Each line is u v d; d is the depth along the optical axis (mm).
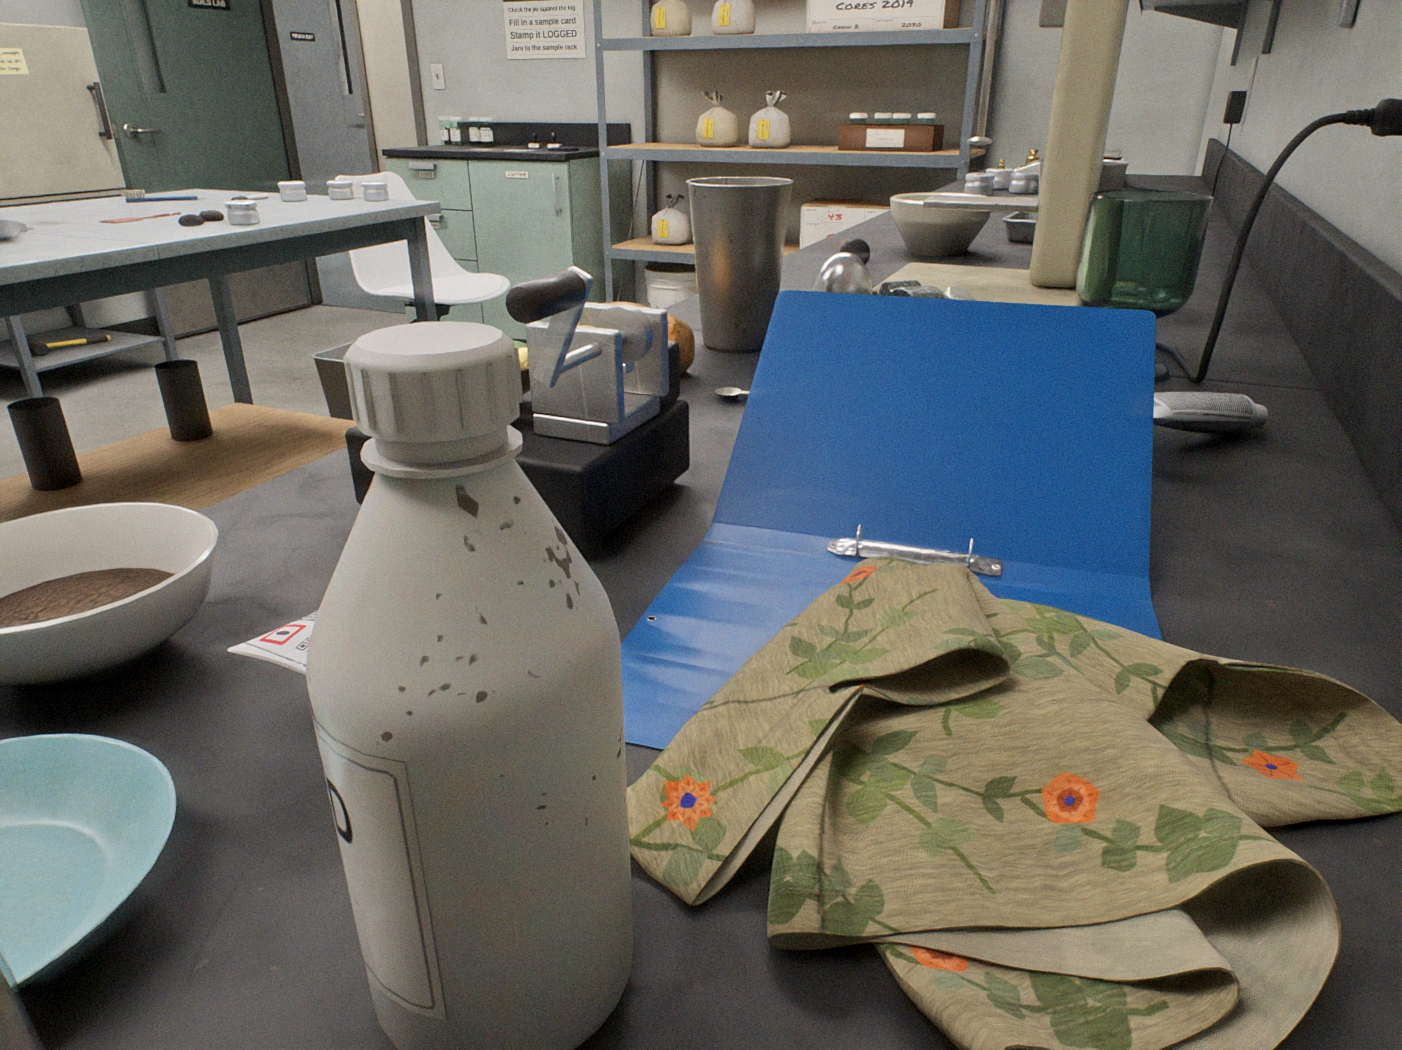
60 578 415
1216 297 1085
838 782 301
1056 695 321
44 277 1613
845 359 550
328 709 187
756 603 427
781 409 539
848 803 294
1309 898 253
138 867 269
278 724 351
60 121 3665
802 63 3887
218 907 272
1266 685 344
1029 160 2712
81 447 3279
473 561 181
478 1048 216
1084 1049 228
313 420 2849
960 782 299
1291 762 326
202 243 1876
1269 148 1493
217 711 359
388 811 189
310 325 5019
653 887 279
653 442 516
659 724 348
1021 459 493
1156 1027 234
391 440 175
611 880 221
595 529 470
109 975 251
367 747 184
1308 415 686
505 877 197
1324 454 612
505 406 181
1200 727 341
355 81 7752
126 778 300
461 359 171
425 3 4463
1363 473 581
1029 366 524
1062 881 273
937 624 339
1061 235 897
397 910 201
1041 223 902
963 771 302
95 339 4062
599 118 3844
